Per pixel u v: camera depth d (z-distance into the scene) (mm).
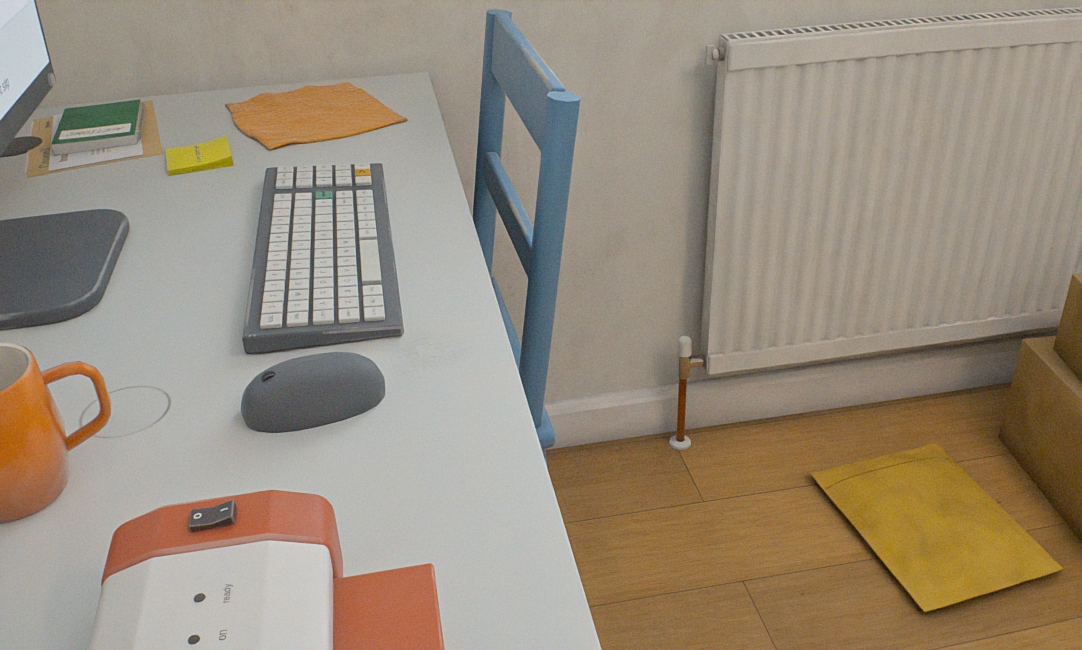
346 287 864
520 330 1748
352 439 708
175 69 1420
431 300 878
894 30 1520
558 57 1517
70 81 1400
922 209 1692
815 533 1659
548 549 607
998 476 1766
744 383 1888
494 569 594
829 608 1519
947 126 1626
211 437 716
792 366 1905
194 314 870
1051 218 1754
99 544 624
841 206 1665
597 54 1526
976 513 1635
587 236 1680
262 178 1133
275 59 1439
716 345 1760
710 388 1878
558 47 1509
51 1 1342
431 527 627
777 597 1542
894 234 1711
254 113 1323
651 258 1726
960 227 1732
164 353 817
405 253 959
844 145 1602
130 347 827
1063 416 1641
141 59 1404
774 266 1693
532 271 1093
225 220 1038
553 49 1509
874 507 1663
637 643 1474
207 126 1291
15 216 1067
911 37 1529
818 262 1711
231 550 519
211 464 690
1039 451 1722
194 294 902
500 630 554
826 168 1623
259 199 1082
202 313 871
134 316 871
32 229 1000
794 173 1611
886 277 1754
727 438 1884
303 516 547
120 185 1130
